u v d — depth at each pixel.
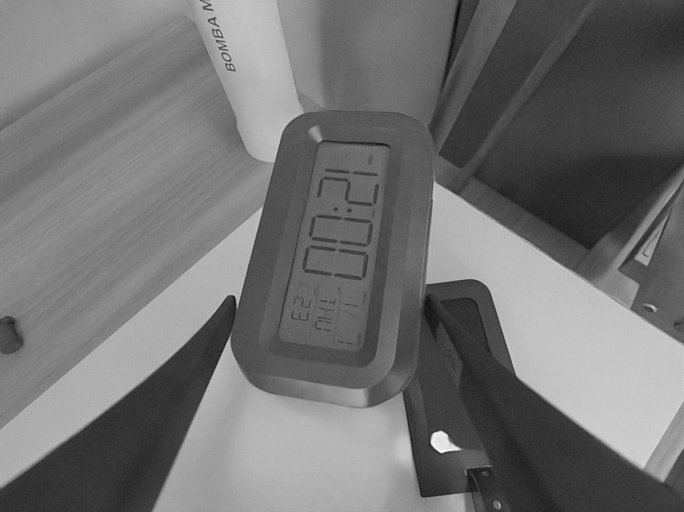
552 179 0.952
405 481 0.208
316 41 0.607
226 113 0.340
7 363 0.256
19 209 0.311
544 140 0.892
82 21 0.373
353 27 0.648
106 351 0.253
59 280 0.280
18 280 0.283
